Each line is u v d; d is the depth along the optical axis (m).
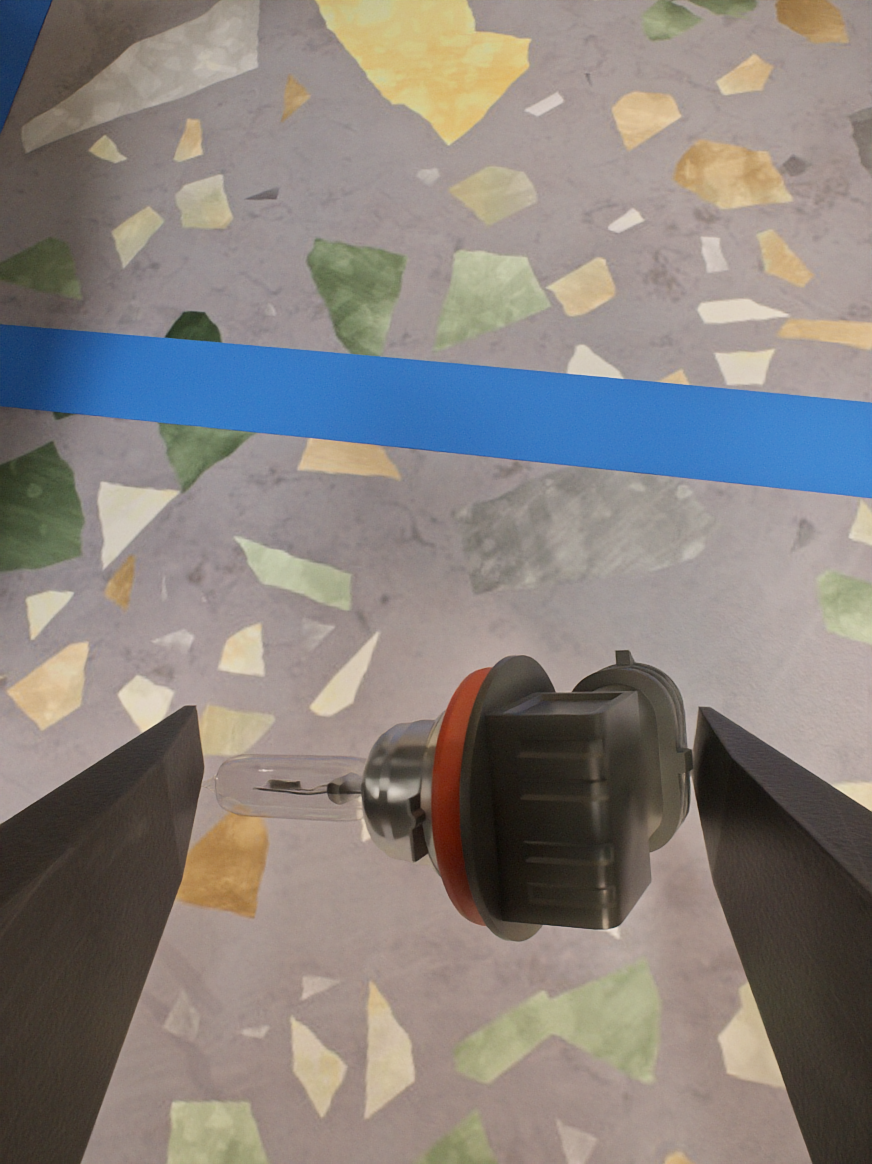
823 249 0.182
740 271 0.183
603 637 0.165
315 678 0.169
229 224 0.201
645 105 0.197
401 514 0.176
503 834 0.101
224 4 0.220
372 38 0.211
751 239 0.184
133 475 0.186
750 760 0.107
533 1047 0.147
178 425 0.188
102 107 0.215
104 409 0.191
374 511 0.177
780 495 0.169
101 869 0.096
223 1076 0.152
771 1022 0.102
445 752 0.101
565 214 0.191
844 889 0.086
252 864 0.161
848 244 0.182
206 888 0.161
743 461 0.171
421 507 0.176
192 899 0.160
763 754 0.109
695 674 0.161
